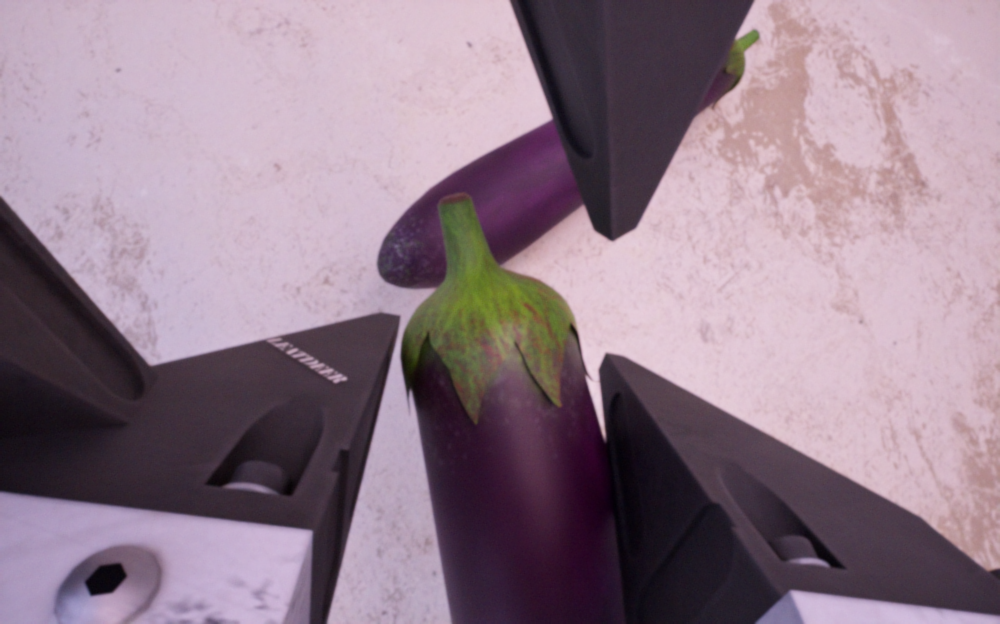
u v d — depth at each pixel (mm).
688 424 85
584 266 277
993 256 304
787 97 309
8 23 269
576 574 87
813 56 316
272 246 262
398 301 264
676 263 283
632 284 278
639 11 50
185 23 278
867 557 60
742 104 305
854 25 323
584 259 278
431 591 242
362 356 83
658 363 272
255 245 261
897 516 70
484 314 86
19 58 266
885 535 65
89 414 51
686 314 278
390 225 270
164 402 60
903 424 280
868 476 273
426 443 93
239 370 70
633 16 50
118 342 60
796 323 284
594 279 277
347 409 67
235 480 50
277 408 64
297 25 285
